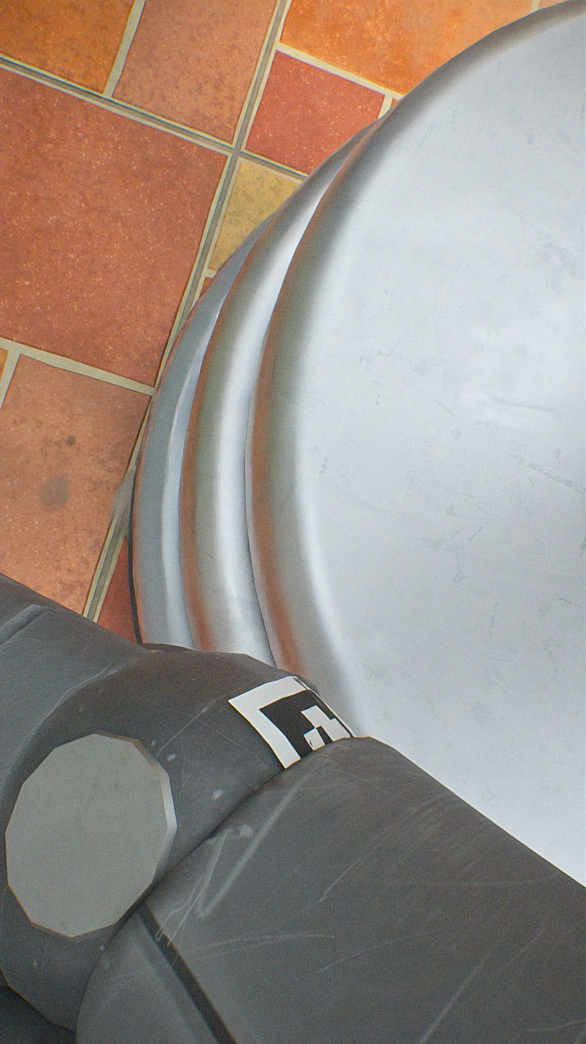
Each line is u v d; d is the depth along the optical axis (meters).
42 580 0.523
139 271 0.567
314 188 0.369
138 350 0.559
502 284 0.302
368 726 0.268
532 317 0.303
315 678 0.273
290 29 0.622
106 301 0.559
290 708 0.052
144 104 0.586
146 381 0.557
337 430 0.279
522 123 0.315
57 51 0.577
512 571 0.286
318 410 0.279
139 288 0.566
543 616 0.286
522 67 0.318
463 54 0.319
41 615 0.062
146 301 0.565
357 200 0.296
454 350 0.294
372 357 0.286
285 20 0.623
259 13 0.618
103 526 0.536
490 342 0.297
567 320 0.306
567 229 0.312
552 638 0.286
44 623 0.061
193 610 0.346
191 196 0.584
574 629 0.288
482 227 0.304
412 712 0.270
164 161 0.583
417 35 0.647
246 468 0.315
